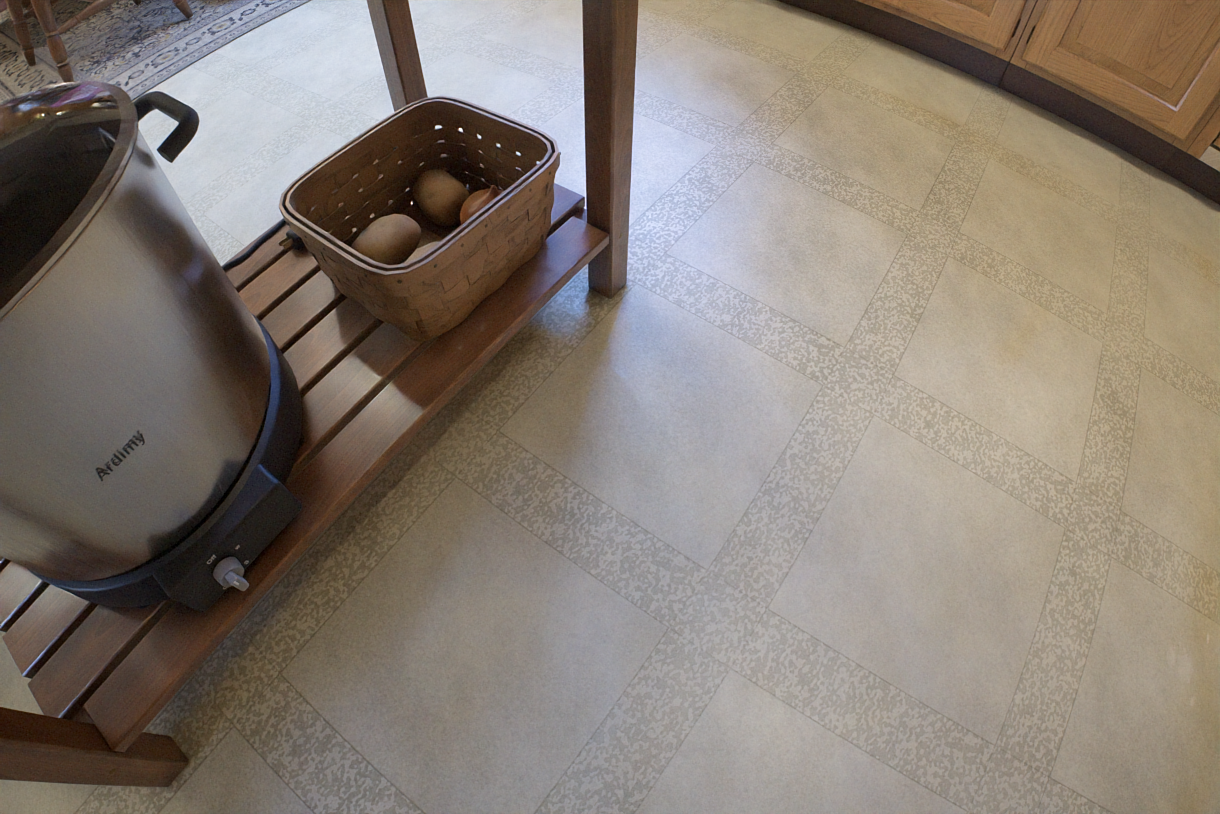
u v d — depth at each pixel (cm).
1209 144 101.2
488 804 52.7
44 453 31.2
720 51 131.5
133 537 40.8
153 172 37.2
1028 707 57.1
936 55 135.9
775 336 85.0
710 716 58.0
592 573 66.4
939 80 130.6
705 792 53.8
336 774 53.3
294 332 67.7
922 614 63.6
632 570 66.7
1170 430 77.3
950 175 108.6
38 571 40.0
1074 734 55.0
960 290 91.3
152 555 43.5
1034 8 108.0
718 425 77.0
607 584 65.7
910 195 104.2
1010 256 96.5
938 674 59.8
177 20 151.0
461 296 65.2
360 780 53.2
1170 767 51.7
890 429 77.0
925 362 83.2
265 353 54.2
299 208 64.7
